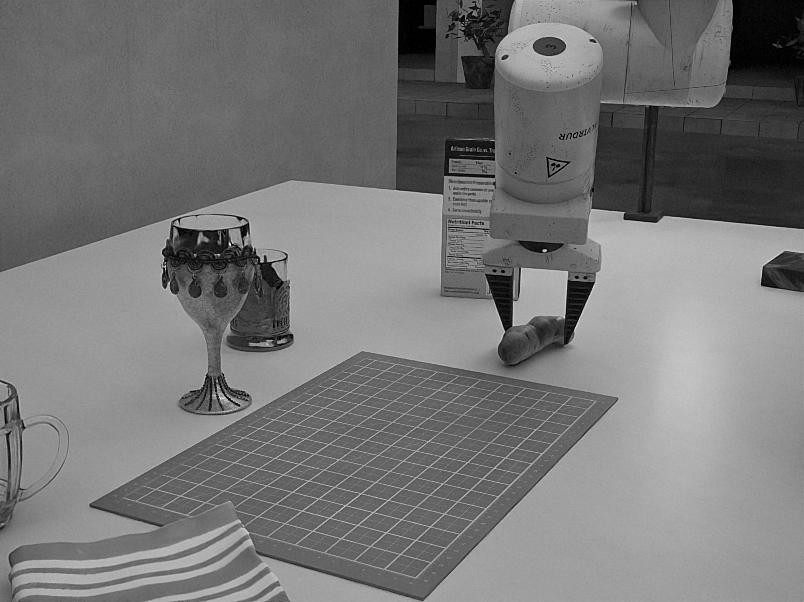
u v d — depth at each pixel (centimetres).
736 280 165.8
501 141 109.7
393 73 307.0
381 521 91.2
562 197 111.4
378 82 299.2
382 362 128.0
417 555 86.0
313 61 265.8
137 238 185.5
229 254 108.5
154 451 104.3
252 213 205.7
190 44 220.4
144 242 182.9
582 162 109.5
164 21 212.0
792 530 91.4
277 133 254.9
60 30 186.8
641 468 102.4
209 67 227.3
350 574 83.1
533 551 87.4
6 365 126.0
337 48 275.9
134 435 107.8
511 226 112.5
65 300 150.7
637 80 110.7
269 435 107.6
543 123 104.8
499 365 128.5
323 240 186.1
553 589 82.1
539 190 110.7
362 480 98.4
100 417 112.0
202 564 82.0
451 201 151.3
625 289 160.1
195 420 111.6
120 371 124.7
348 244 183.7
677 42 108.4
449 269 153.8
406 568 84.1
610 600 80.8
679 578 83.9
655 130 201.6
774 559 86.8
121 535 84.2
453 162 150.0
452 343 135.8
